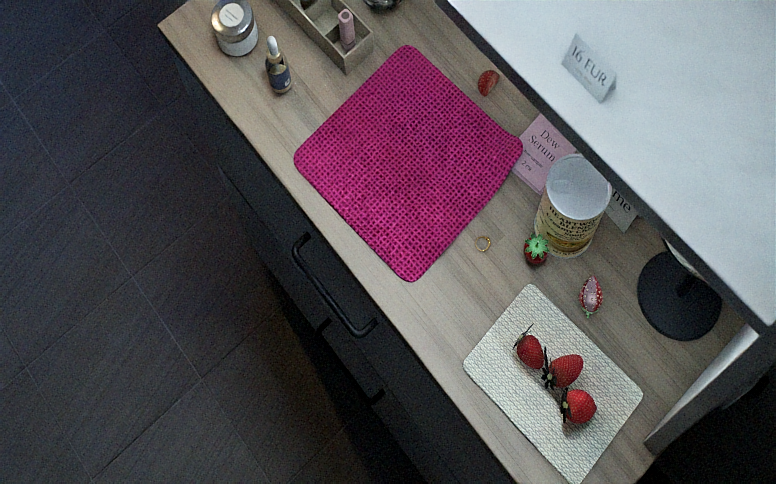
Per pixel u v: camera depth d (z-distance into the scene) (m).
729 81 0.726
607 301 1.062
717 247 0.666
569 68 0.732
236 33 1.182
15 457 1.808
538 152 1.132
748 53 0.737
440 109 1.177
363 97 1.188
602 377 1.021
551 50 0.744
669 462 1.660
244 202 1.568
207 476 1.780
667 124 0.711
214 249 1.984
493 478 1.080
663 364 1.029
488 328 1.053
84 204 2.040
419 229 1.104
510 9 0.763
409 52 1.216
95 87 2.171
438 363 1.037
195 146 2.095
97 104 2.151
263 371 1.865
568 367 0.989
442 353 1.042
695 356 1.032
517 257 1.089
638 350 1.037
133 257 1.982
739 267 0.659
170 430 1.820
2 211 2.039
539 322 1.050
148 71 2.186
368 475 1.770
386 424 1.679
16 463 1.803
